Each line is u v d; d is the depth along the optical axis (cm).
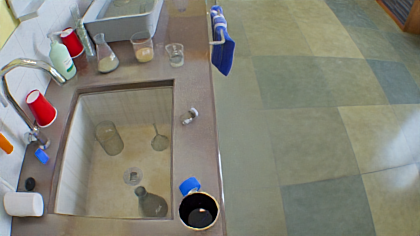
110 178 92.7
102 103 93.3
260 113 189.6
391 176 158.2
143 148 100.6
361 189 154.0
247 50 230.4
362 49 241.4
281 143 175.3
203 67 90.4
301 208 148.6
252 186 157.6
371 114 190.8
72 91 84.5
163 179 93.2
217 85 204.9
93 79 87.6
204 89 84.5
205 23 106.6
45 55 83.4
